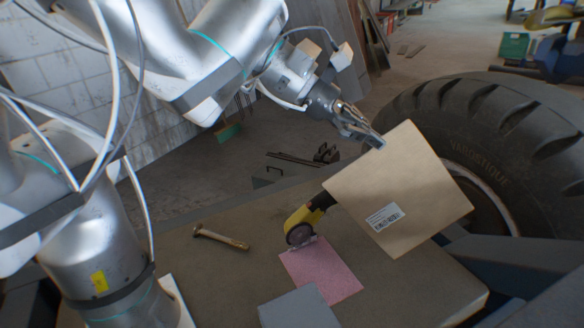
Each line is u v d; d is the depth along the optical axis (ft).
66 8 1.046
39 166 1.202
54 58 6.231
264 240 2.665
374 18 17.685
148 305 1.809
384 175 2.027
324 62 9.814
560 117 2.424
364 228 2.260
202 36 1.283
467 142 2.934
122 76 7.512
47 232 1.194
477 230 3.537
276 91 1.722
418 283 2.242
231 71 1.329
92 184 1.396
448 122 3.072
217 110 1.381
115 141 7.711
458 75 3.236
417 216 2.227
